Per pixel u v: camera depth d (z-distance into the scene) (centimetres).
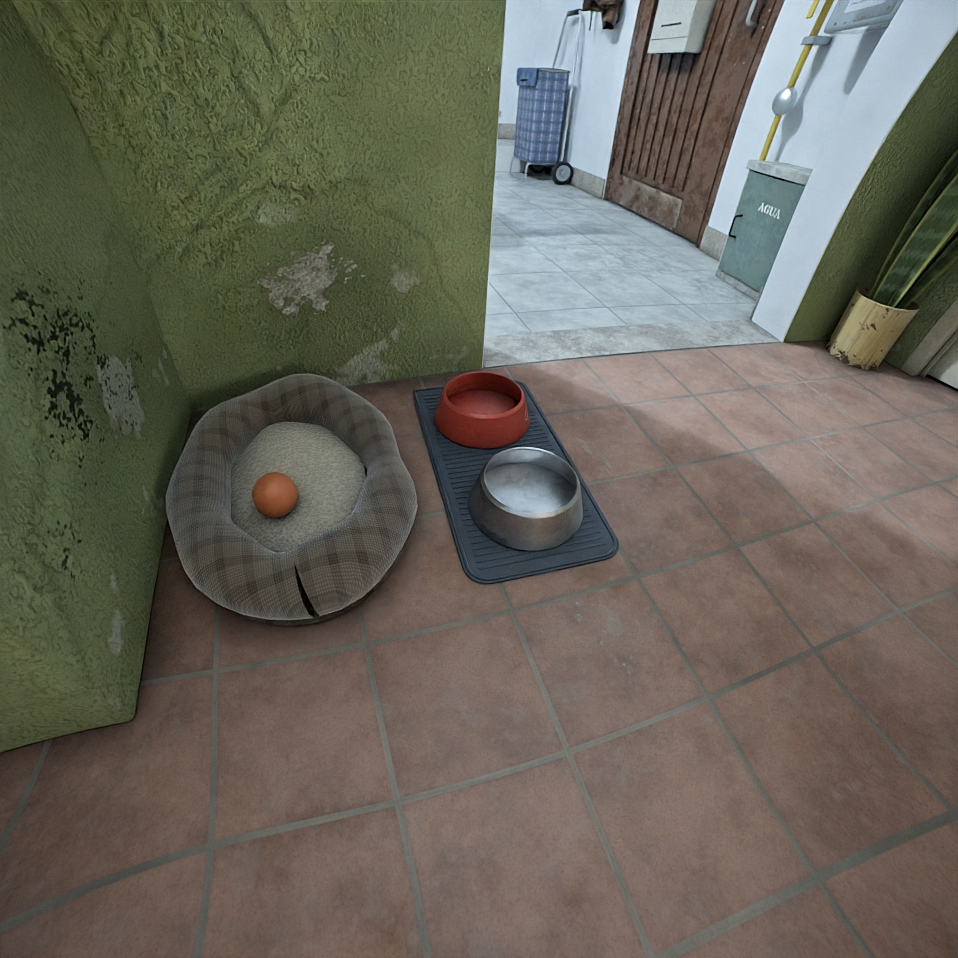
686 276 166.7
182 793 44.5
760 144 153.5
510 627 62.4
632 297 146.4
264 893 39.0
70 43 53.7
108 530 52.6
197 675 54.4
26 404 40.6
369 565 58.2
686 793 46.8
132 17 53.5
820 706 53.7
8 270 40.7
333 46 60.4
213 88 59.7
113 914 37.7
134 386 66.0
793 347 129.6
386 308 92.6
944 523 78.4
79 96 56.5
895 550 73.2
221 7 54.8
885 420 103.7
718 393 107.1
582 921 38.5
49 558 40.5
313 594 54.8
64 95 55.4
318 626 61.0
